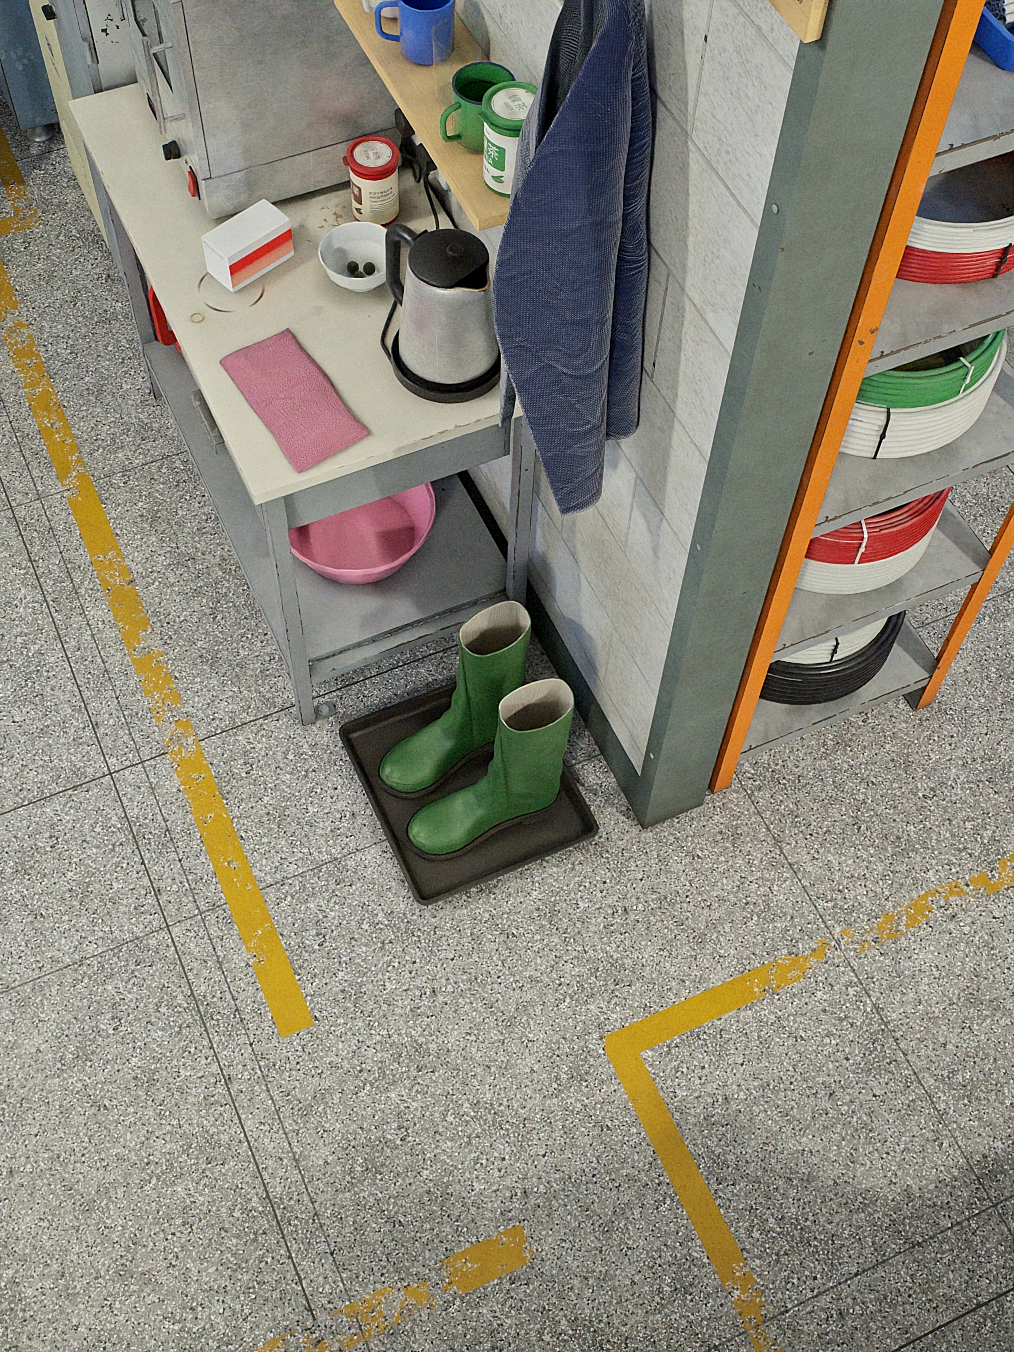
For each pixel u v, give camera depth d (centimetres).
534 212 182.5
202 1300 244.2
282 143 253.9
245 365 244.4
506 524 301.3
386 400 242.9
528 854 284.6
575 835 286.8
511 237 185.1
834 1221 252.9
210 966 272.4
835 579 256.4
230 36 234.0
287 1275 246.5
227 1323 242.6
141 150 270.5
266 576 294.4
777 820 289.8
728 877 283.6
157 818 286.7
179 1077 262.2
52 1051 263.9
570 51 177.8
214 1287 245.3
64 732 295.4
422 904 276.2
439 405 242.7
